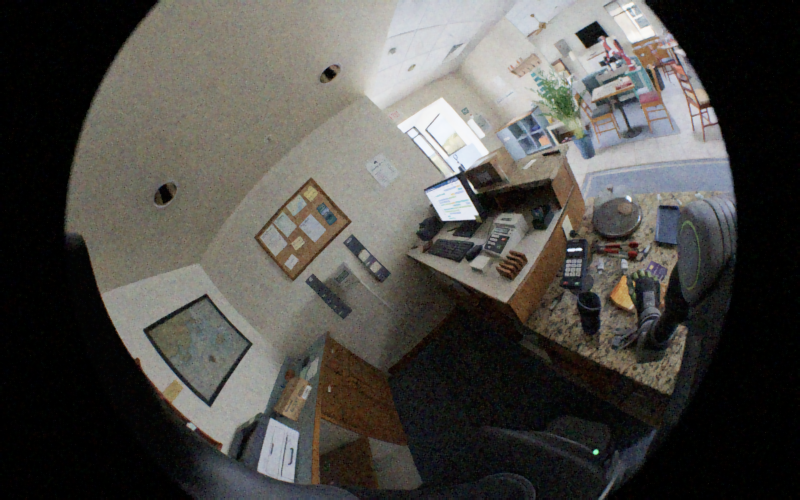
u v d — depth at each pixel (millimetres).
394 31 1280
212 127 568
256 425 441
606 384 372
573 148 2351
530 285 579
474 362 1304
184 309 769
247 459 207
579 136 1791
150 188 368
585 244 444
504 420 723
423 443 881
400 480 560
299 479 261
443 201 1248
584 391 495
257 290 1448
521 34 1770
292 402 743
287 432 506
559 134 2882
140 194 310
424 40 1719
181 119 353
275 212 1477
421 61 2291
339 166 1601
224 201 1134
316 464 358
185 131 418
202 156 635
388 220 1731
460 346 1556
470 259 926
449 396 1171
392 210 1736
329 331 1633
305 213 1536
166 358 369
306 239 1547
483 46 2569
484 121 3797
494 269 752
